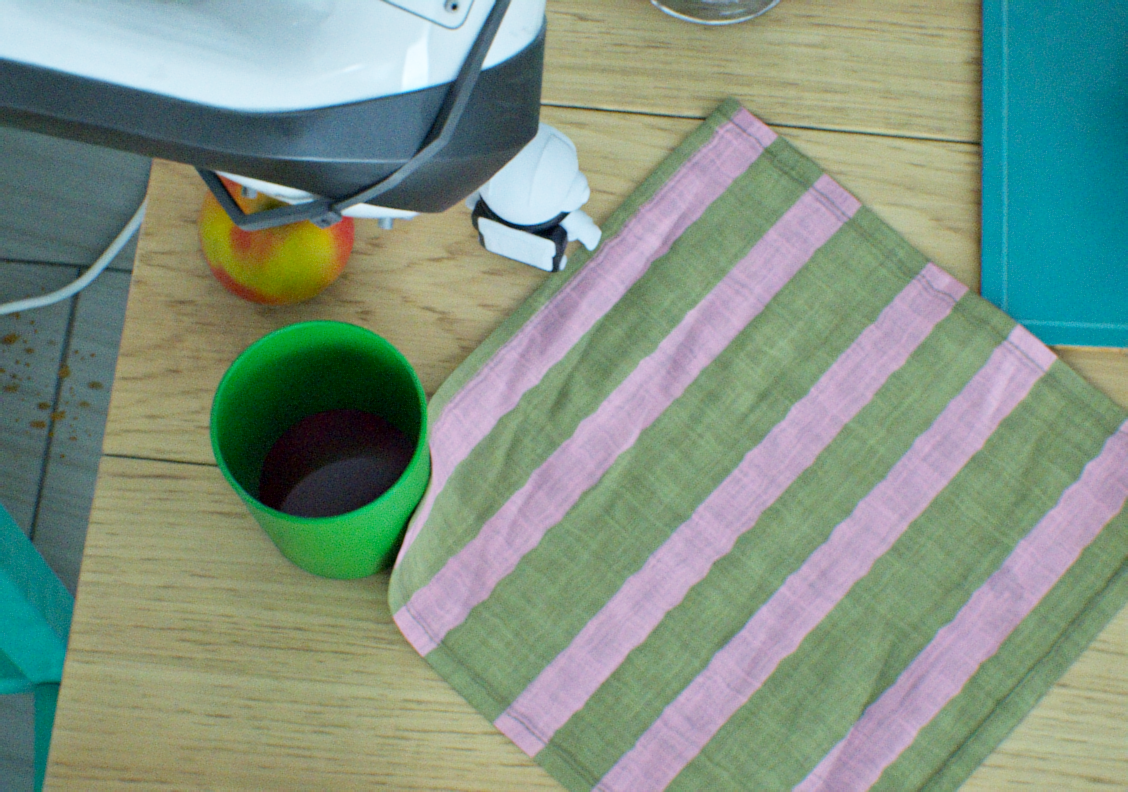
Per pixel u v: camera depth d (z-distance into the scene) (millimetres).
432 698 1048
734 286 1101
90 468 1874
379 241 1112
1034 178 1108
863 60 1134
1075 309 1089
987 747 1035
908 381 1085
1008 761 1035
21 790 1799
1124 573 1057
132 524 1075
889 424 1079
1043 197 1105
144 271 1111
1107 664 1046
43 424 1884
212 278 1109
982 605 1054
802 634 1051
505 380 1089
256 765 1041
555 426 1083
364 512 969
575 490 1074
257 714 1048
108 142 644
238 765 1041
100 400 1890
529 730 1042
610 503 1071
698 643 1051
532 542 1067
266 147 670
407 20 679
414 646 1050
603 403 1085
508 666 1051
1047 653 1047
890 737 1037
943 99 1128
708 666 1048
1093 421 1078
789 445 1077
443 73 687
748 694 1045
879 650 1049
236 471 1010
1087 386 1082
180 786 1039
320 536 988
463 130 694
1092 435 1076
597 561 1064
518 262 1108
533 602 1059
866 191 1115
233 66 656
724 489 1072
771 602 1056
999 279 1094
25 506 1865
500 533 1068
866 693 1044
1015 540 1062
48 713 1676
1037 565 1059
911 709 1039
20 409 1889
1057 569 1058
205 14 665
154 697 1051
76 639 1060
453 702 1048
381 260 1110
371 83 680
